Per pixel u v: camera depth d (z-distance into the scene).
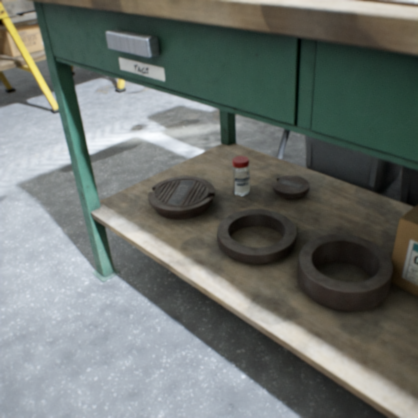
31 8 4.193
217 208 1.241
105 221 1.218
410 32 0.428
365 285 0.865
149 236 1.148
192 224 1.183
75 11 0.885
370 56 0.494
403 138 0.506
